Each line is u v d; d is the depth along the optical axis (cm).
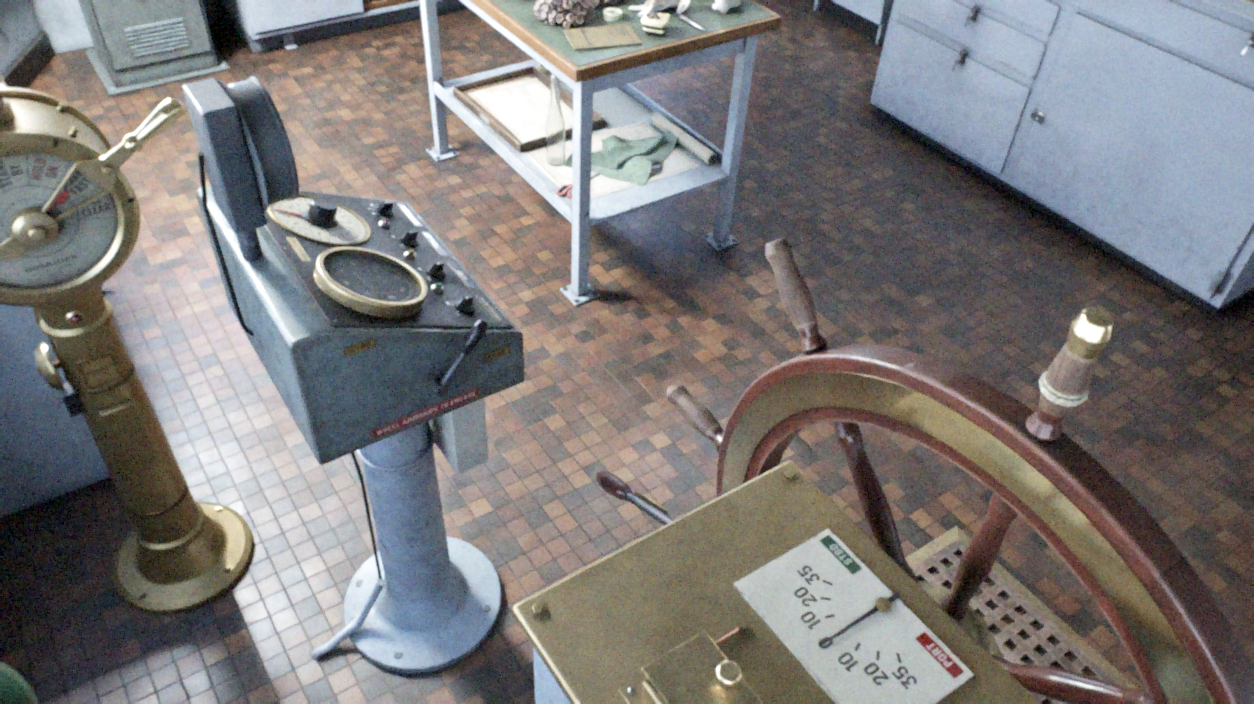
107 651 221.5
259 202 140.9
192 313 310.2
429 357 153.0
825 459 274.6
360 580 235.0
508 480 264.1
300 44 457.1
